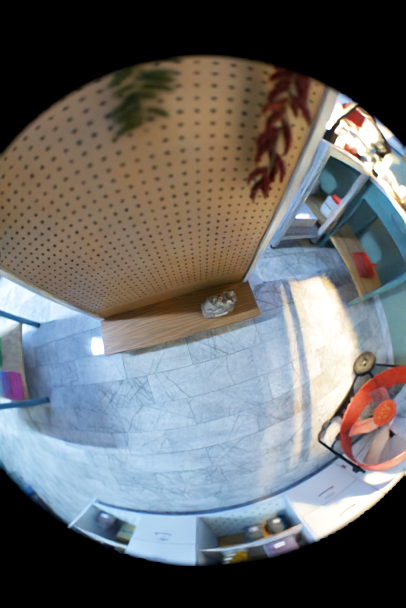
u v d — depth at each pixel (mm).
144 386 789
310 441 671
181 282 656
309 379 800
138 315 772
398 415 240
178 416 747
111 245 329
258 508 424
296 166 207
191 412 756
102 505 351
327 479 386
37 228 167
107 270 414
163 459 656
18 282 232
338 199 793
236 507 481
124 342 734
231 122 119
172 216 313
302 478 562
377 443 254
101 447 643
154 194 241
